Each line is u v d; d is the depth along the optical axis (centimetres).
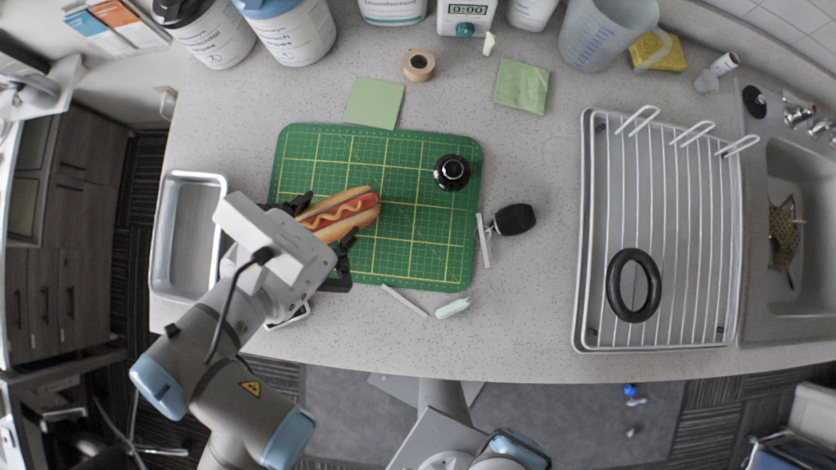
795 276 72.7
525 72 54.1
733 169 53.7
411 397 141.3
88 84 90.4
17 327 80.9
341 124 54.4
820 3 31.0
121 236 144.6
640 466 141.4
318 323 53.4
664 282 53.3
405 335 53.3
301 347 53.2
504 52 54.8
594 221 53.6
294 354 53.2
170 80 96.9
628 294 53.2
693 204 53.7
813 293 67.2
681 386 142.6
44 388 105.7
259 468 26.8
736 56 49.3
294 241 30.2
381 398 142.4
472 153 53.9
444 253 53.4
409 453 60.8
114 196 135.8
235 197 29.3
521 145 54.3
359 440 141.7
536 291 53.6
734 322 50.6
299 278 30.0
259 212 30.0
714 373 53.1
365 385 142.6
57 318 102.6
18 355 79.8
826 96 51.9
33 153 94.9
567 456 141.6
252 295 34.5
